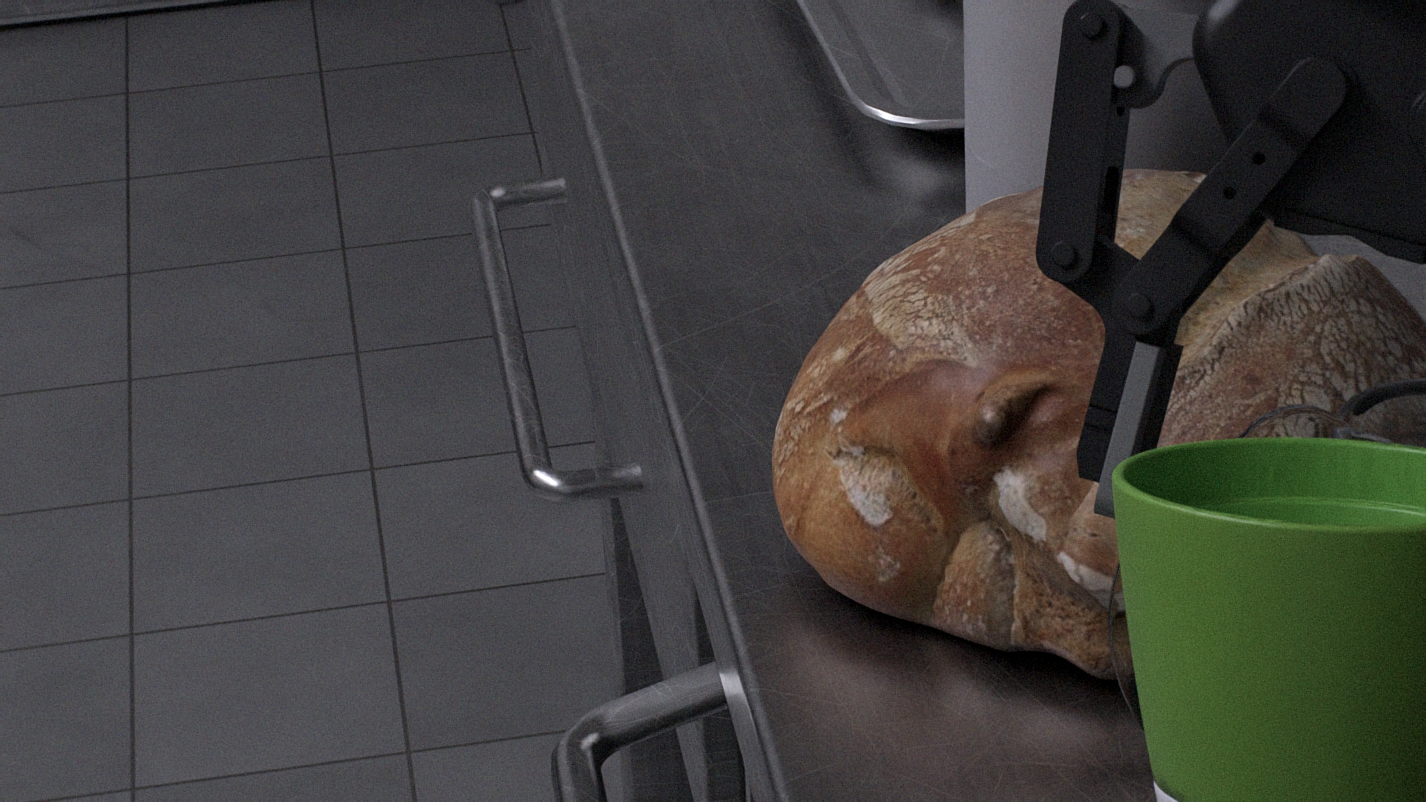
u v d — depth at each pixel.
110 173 3.264
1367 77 0.669
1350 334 0.929
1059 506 0.908
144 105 3.396
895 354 0.942
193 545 2.675
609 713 1.034
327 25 3.546
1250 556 0.607
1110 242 0.699
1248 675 0.615
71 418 2.859
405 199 3.185
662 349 1.102
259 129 3.334
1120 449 0.687
